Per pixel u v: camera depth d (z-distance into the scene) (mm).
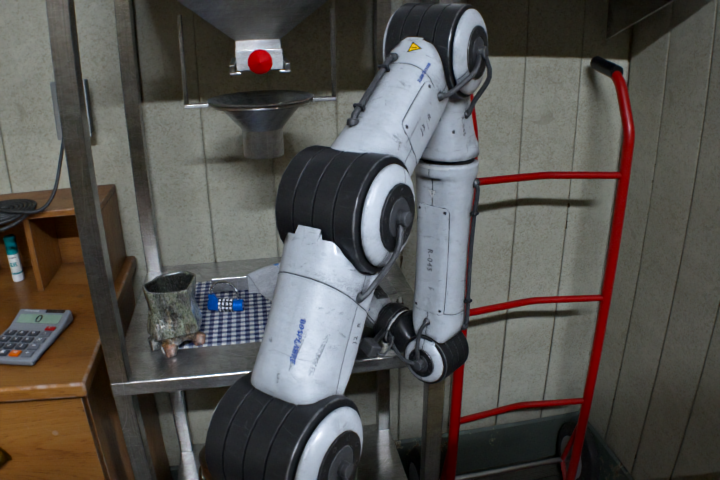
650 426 1384
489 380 1621
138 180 1202
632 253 1425
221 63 1186
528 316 1567
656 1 1117
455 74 669
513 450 1736
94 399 932
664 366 1322
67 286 1144
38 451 892
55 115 1112
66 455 904
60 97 730
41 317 985
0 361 873
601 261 1550
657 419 1355
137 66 1142
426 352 867
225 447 552
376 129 602
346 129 616
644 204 1359
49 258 1171
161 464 1406
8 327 965
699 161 1153
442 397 1029
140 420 948
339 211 547
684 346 1246
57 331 956
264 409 556
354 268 569
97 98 1159
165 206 1272
